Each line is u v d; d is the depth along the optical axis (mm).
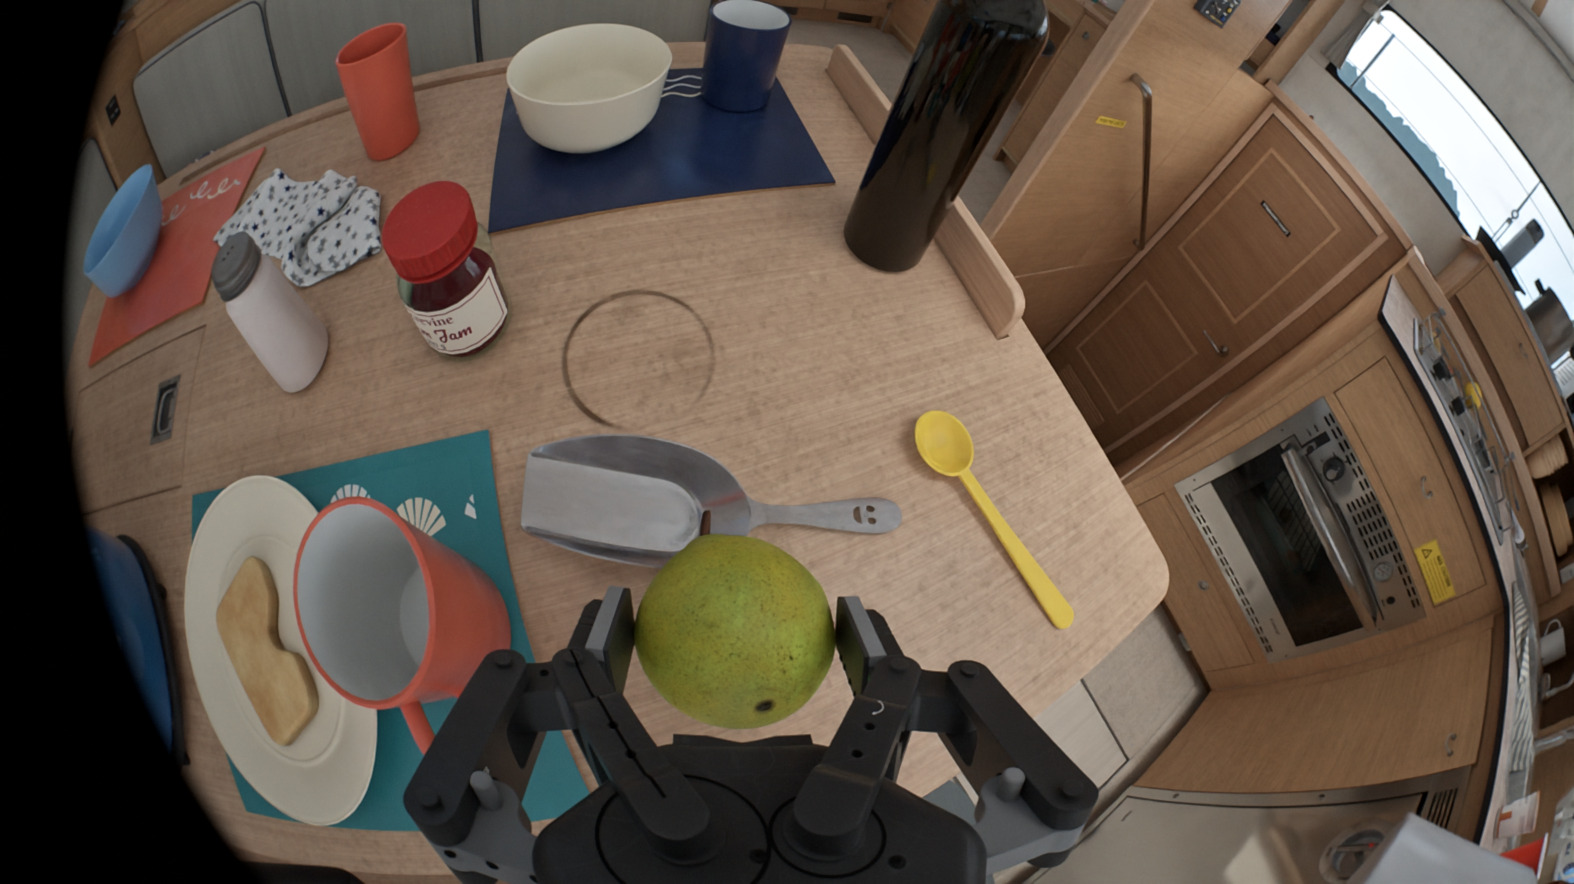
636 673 183
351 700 54
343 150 225
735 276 343
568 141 301
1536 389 642
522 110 272
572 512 188
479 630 125
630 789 51
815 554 259
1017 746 86
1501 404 726
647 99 326
